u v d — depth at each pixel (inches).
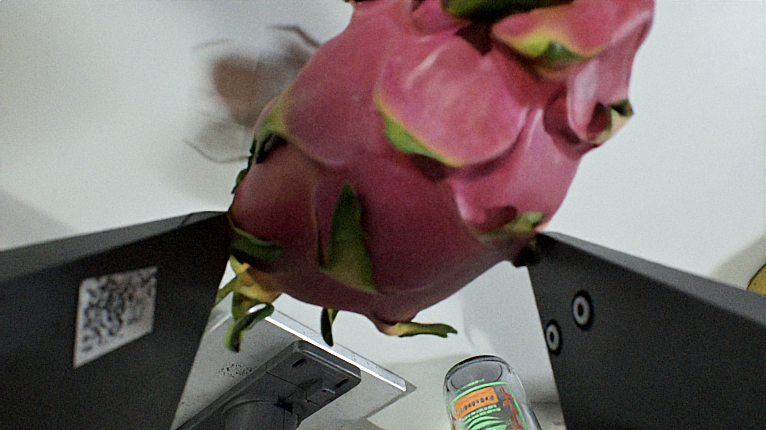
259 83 8.11
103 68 7.60
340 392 13.51
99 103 7.96
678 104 9.68
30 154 8.37
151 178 9.06
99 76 7.67
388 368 14.60
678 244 12.69
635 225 11.93
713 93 9.62
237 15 7.38
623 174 10.73
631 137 10.07
